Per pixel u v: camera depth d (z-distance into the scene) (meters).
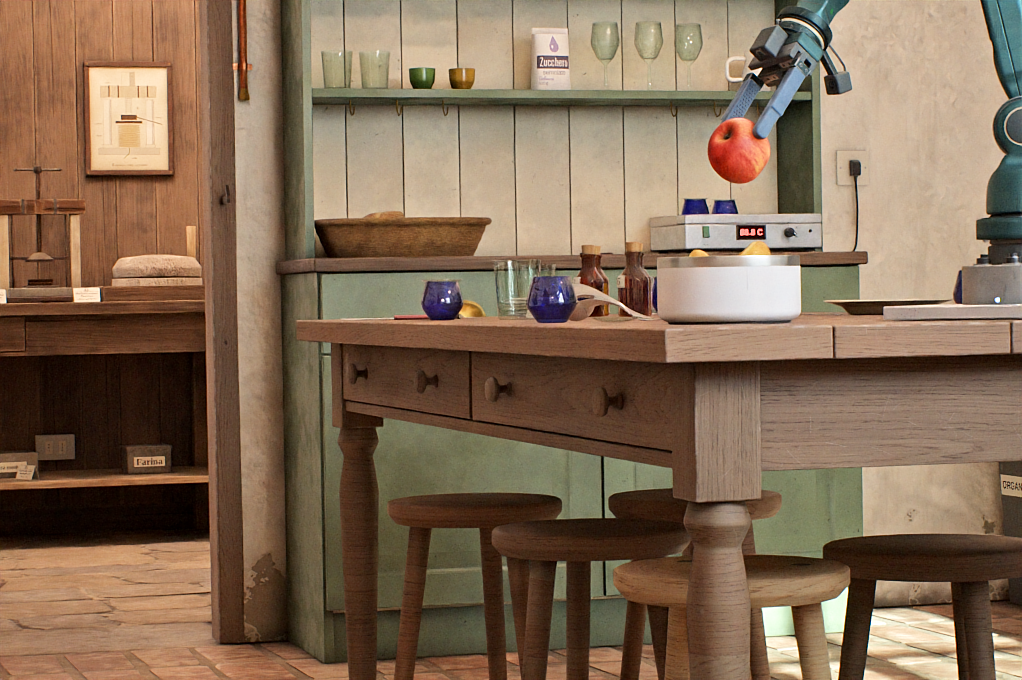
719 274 2.838
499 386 3.334
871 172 6.306
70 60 8.741
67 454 8.714
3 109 8.679
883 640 5.748
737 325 2.733
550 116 6.050
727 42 6.178
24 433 8.717
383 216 5.695
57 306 8.143
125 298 8.263
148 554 8.017
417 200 5.961
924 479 6.360
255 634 5.884
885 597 6.335
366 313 5.504
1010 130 2.899
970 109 6.381
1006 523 6.331
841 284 5.819
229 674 5.384
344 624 5.534
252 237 5.868
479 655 5.610
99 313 8.181
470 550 5.580
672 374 2.728
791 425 2.704
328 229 5.640
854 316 3.446
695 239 5.786
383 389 4.034
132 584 7.171
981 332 2.702
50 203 8.528
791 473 5.793
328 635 5.512
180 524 8.873
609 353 2.774
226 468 5.856
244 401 5.868
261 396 5.879
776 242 5.842
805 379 2.708
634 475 5.686
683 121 6.146
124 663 5.574
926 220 6.350
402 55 5.945
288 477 5.847
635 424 2.861
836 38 6.273
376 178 5.932
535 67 5.875
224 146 5.843
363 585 4.345
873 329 2.666
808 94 6.004
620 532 3.562
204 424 8.797
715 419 2.671
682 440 2.703
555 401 3.151
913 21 6.332
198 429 8.791
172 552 8.068
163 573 7.412
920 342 2.682
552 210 6.055
